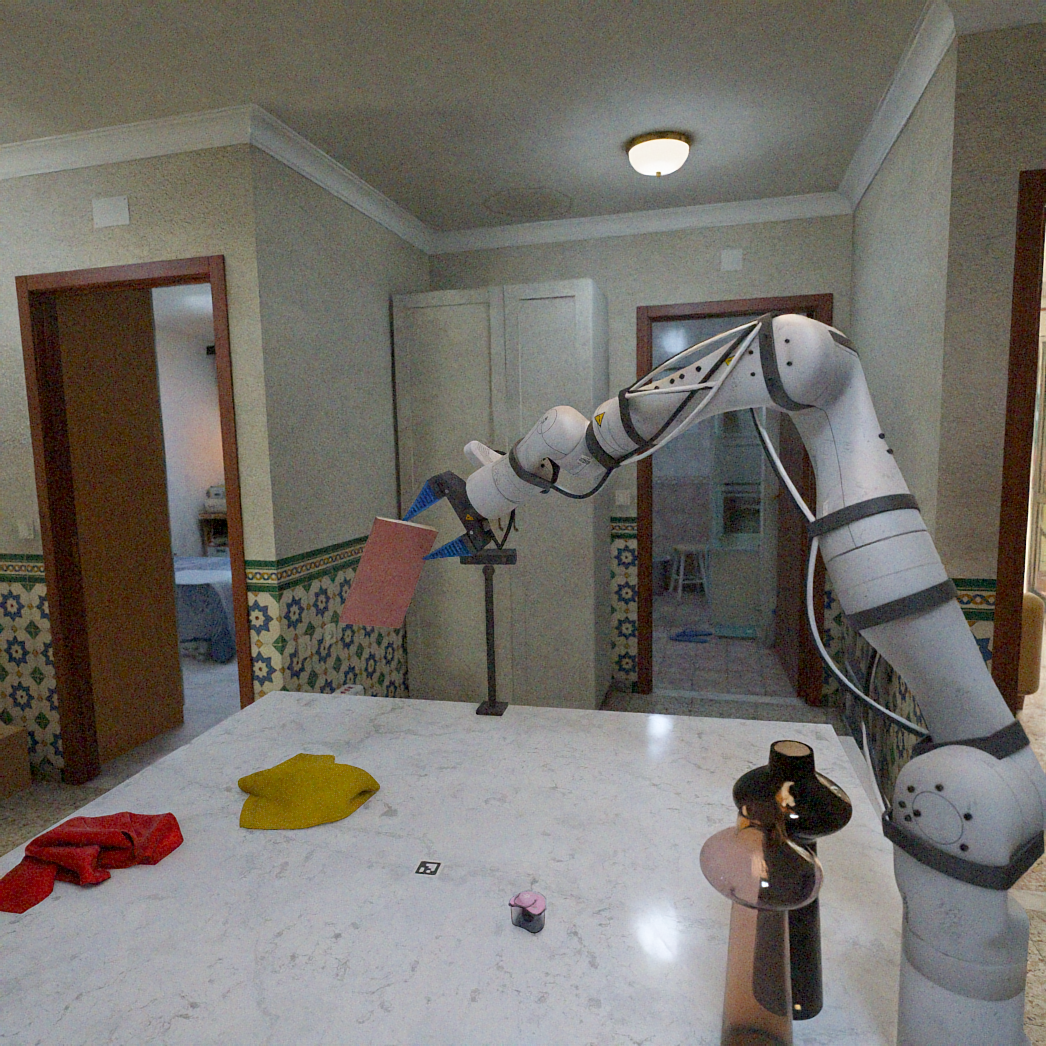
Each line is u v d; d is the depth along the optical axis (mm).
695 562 6514
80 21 1922
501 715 1591
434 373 3544
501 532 3542
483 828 1131
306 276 2862
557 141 2761
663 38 2065
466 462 3555
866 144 2818
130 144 2610
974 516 2057
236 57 2117
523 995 789
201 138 2538
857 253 3342
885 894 948
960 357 2018
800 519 3815
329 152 2818
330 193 3030
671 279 3717
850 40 2097
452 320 3488
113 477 3301
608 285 3803
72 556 3005
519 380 3429
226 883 1003
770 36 2067
